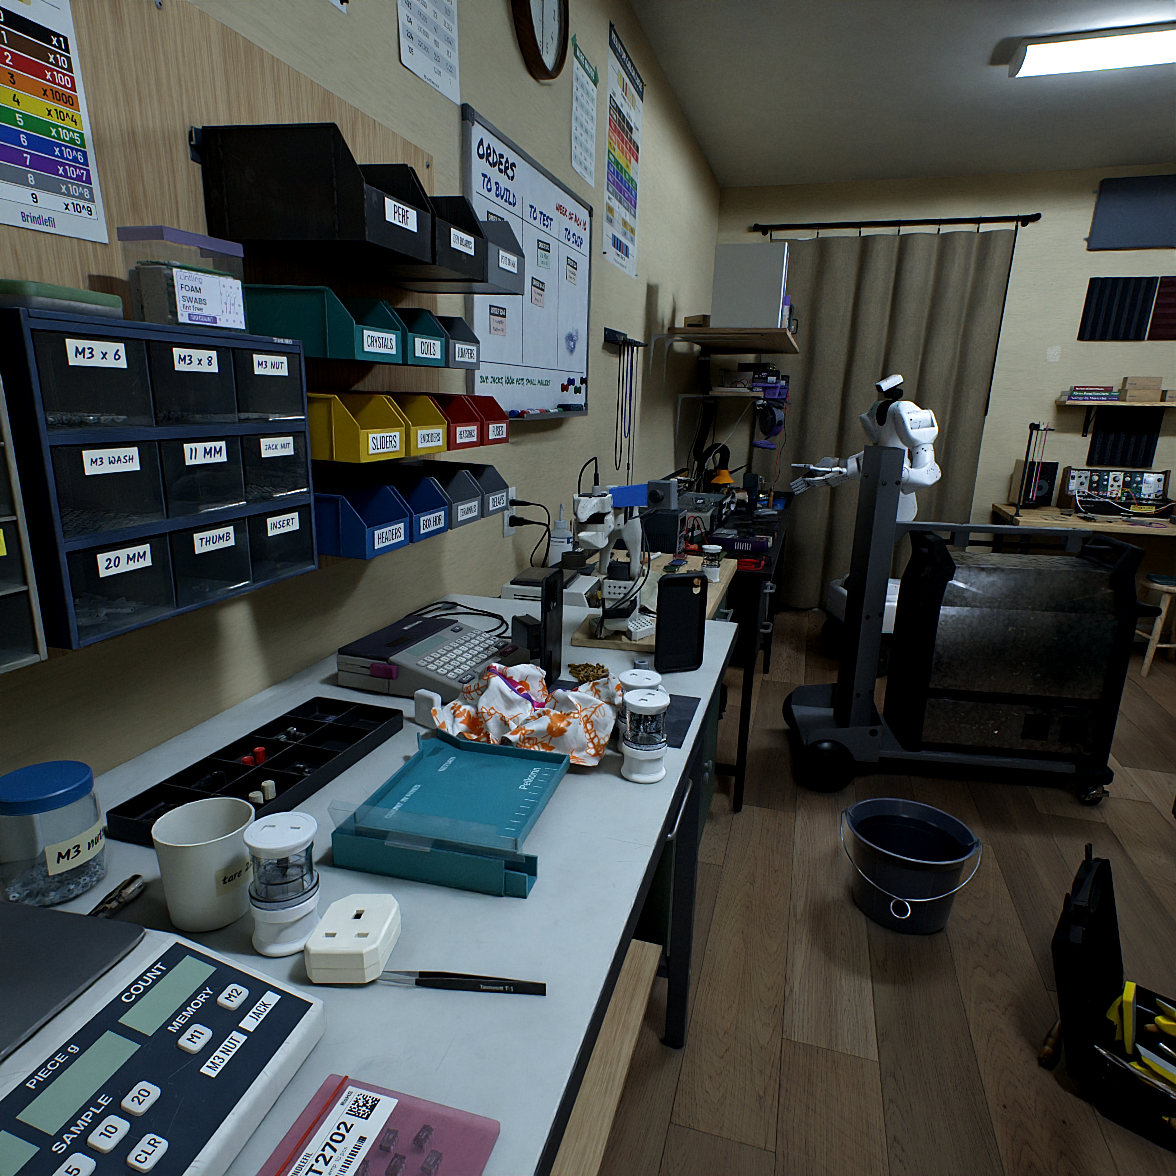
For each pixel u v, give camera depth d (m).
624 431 2.716
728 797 2.648
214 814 0.643
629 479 3.074
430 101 1.360
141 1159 0.392
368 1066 0.490
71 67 0.729
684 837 1.510
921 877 1.948
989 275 4.225
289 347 0.817
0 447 0.548
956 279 4.266
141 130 0.804
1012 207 4.218
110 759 0.851
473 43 1.492
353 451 0.917
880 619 2.707
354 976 0.548
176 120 0.844
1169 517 4.063
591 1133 1.220
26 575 0.570
